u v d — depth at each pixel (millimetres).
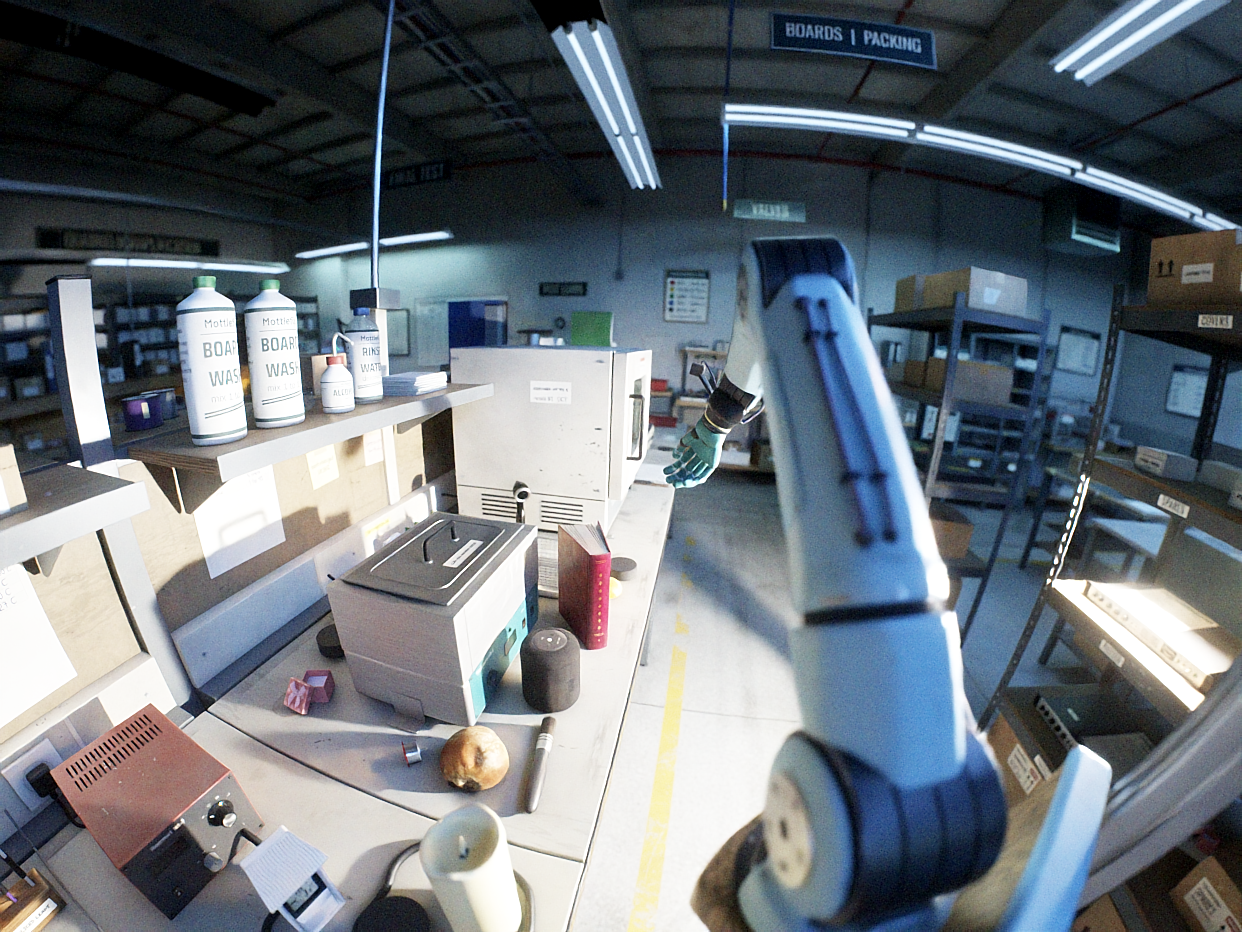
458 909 305
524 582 835
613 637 911
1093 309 3743
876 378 298
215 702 606
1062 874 147
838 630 229
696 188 4453
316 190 5099
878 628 215
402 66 2750
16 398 1618
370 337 835
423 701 643
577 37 1651
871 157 3926
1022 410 1694
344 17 2028
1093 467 899
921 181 3892
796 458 294
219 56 1744
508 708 706
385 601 596
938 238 3993
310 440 614
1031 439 3968
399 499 1285
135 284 3616
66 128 1979
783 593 2720
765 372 350
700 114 3694
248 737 556
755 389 694
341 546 1018
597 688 765
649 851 1184
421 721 654
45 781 308
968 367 1794
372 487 1175
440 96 3314
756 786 1414
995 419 4394
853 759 199
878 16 1852
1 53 972
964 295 1625
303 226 3211
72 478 362
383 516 1179
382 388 991
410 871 418
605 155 3700
